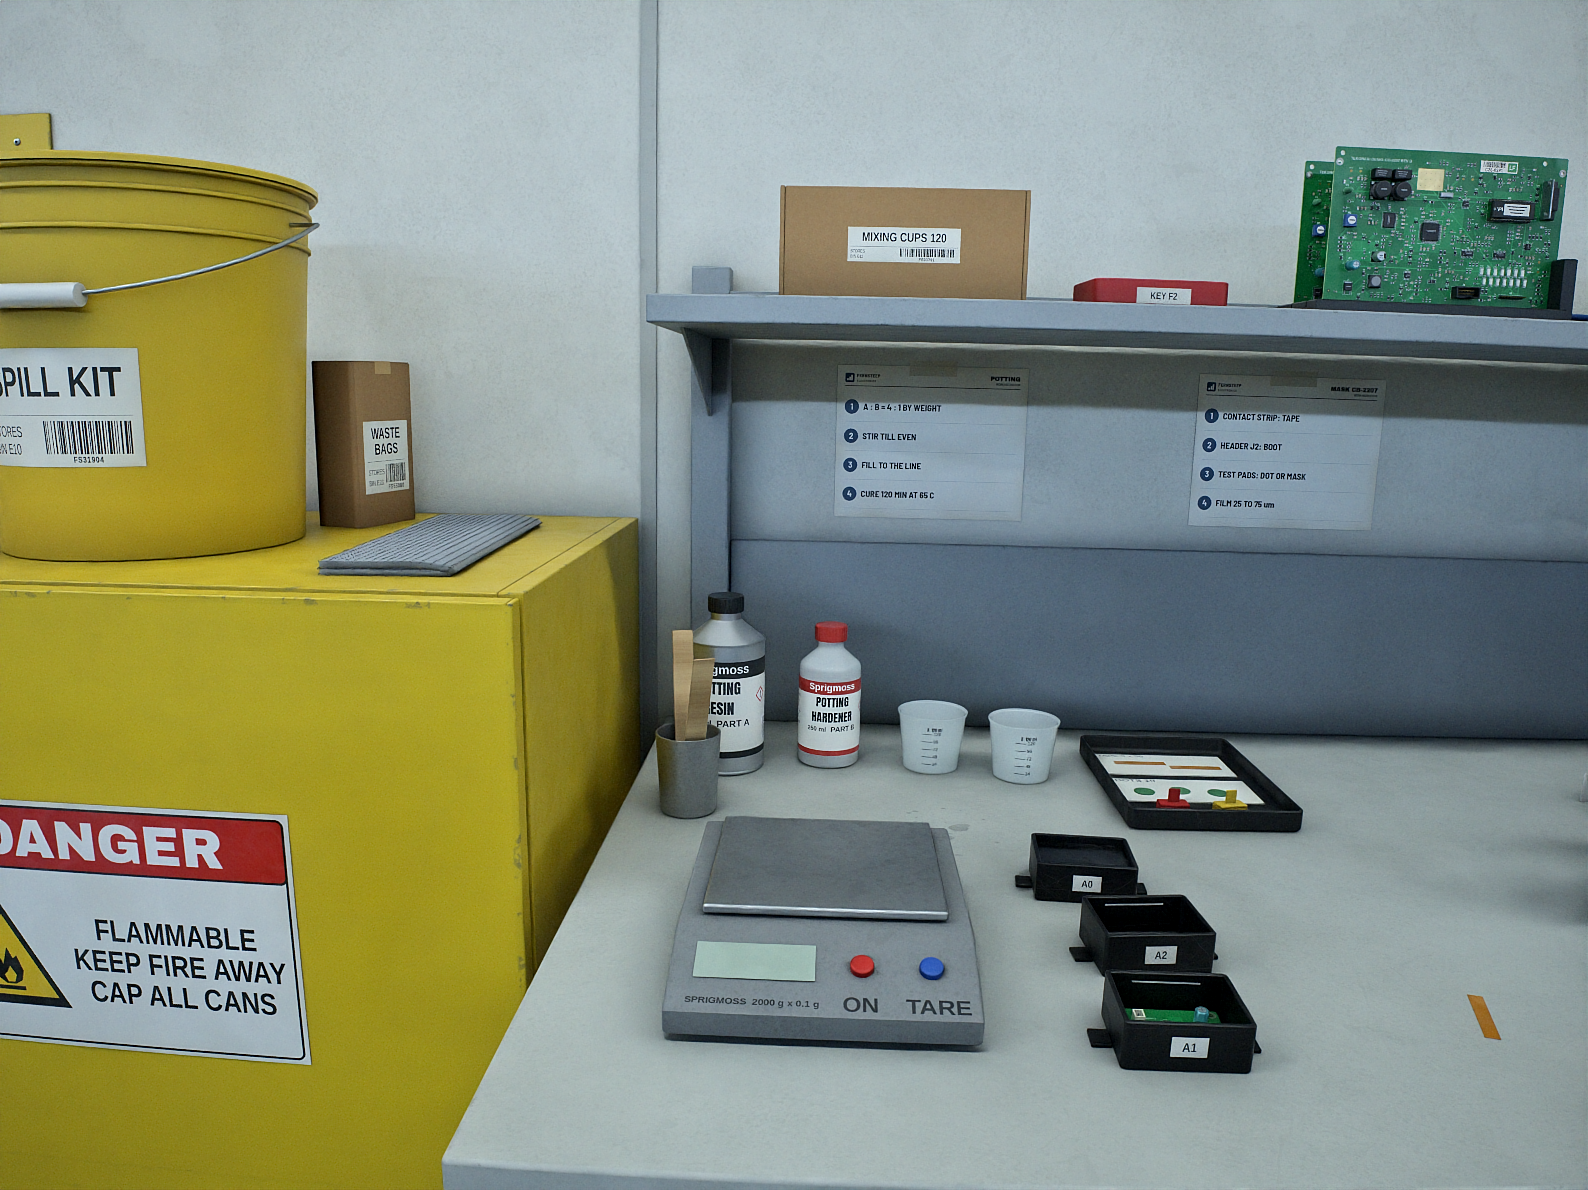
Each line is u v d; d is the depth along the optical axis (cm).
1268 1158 50.8
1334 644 114.9
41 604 72.8
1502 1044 59.8
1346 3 104.7
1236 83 106.7
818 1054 59.1
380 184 111.9
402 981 77.1
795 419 114.9
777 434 115.3
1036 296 111.5
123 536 82.5
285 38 109.4
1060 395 113.3
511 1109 53.8
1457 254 87.2
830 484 116.1
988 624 116.0
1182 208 109.2
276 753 74.2
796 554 115.4
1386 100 106.3
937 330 86.9
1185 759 107.1
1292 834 90.0
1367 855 85.8
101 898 76.9
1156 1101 55.2
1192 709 116.9
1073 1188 49.0
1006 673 117.0
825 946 63.6
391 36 109.0
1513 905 77.0
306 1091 79.3
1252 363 111.9
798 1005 59.9
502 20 108.3
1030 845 82.5
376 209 112.4
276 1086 79.3
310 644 72.6
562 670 84.8
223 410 84.9
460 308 114.0
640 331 113.8
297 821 75.1
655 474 116.3
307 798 74.7
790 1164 50.4
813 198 85.8
